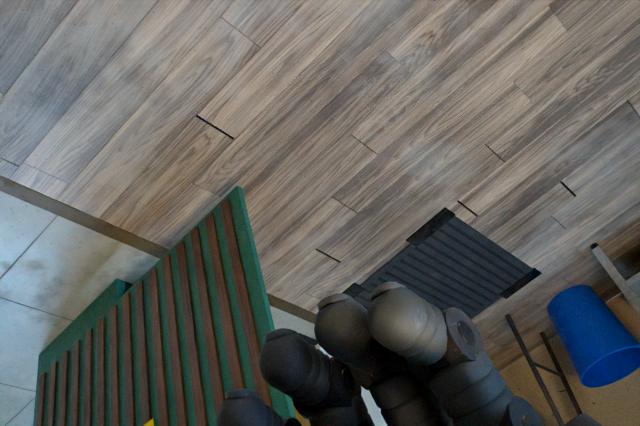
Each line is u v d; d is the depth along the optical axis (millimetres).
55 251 1836
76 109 1543
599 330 2502
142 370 1604
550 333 2918
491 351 2895
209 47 1518
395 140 1870
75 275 1920
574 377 2808
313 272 2192
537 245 2415
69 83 1492
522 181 2139
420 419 158
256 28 1515
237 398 154
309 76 1644
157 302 1690
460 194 2105
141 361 1624
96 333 1862
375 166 1921
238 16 1483
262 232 1995
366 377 164
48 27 1390
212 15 1465
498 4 1637
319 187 1924
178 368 1503
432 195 2074
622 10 1750
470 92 1815
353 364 158
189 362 1483
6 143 1559
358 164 1899
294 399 164
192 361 1477
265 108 1679
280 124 1726
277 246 2056
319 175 1890
